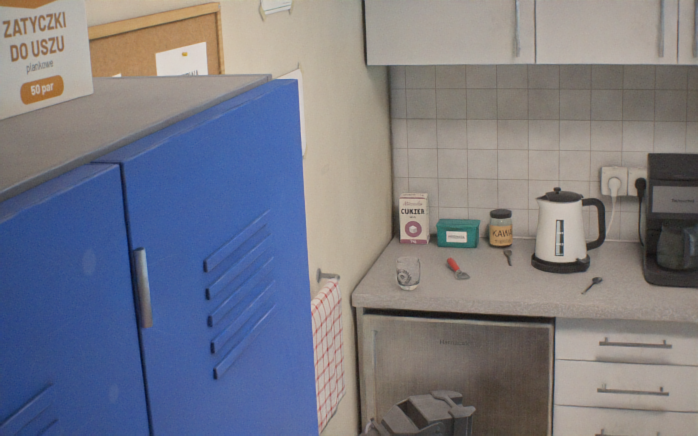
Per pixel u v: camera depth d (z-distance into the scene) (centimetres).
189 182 59.1
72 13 70.1
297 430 80.5
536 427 284.9
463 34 288.9
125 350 51.7
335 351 251.2
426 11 289.9
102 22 147.9
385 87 327.8
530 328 277.5
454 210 336.2
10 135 58.2
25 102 65.9
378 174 321.4
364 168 303.7
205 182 61.4
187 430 59.6
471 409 151.1
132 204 52.2
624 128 314.0
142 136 57.9
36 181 47.2
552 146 321.7
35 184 47.1
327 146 264.9
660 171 274.2
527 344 279.0
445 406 152.9
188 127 59.8
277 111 73.9
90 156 52.1
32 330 43.2
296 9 236.7
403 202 329.9
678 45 273.5
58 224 45.1
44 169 48.4
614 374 278.6
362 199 302.3
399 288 291.5
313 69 251.1
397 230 343.5
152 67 162.0
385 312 291.1
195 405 60.7
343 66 277.9
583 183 322.2
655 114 310.2
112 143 54.4
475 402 287.9
